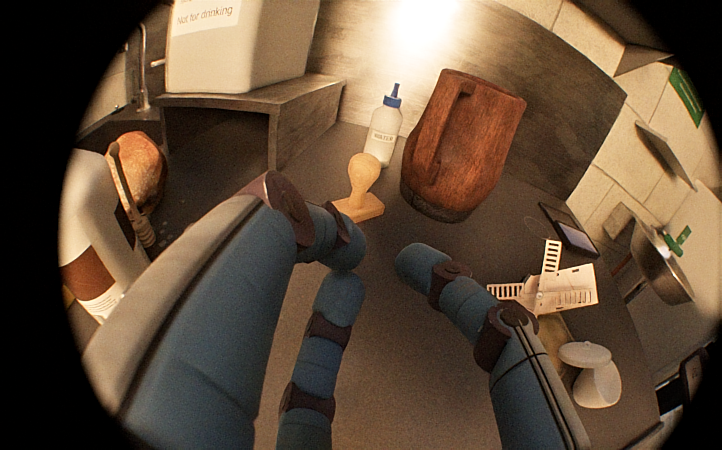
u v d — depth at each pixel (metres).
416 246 0.108
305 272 0.199
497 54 0.358
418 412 0.141
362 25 0.345
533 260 0.309
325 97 0.353
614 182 0.501
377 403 0.140
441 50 0.371
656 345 0.468
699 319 0.306
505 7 0.283
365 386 0.147
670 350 0.395
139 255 0.112
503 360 0.055
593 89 0.350
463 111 0.216
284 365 0.140
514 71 0.375
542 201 0.494
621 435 0.128
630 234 0.513
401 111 0.469
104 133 0.292
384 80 0.425
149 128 0.343
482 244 0.299
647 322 0.547
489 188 0.272
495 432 0.137
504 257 0.294
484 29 0.326
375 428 0.127
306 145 0.354
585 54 0.309
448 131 0.235
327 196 0.282
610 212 0.568
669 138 0.349
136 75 0.329
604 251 0.675
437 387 0.158
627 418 0.145
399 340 0.179
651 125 0.353
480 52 0.362
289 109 0.239
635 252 0.413
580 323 0.244
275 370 0.135
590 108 0.382
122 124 0.318
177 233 0.178
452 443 0.127
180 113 0.245
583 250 0.364
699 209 0.369
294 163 0.317
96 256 0.065
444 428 0.135
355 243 0.088
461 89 0.179
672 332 0.414
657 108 0.314
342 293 0.098
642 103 0.327
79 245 0.050
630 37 0.207
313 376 0.077
